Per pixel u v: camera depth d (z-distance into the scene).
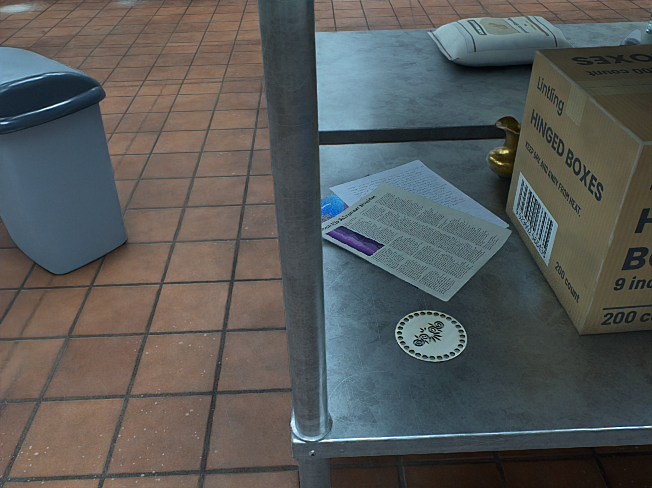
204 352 1.153
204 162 1.785
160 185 1.679
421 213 1.079
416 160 1.237
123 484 0.929
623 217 0.706
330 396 0.749
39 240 1.294
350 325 0.851
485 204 1.103
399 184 1.167
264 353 1.147
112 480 0.935
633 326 0.822
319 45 1.877
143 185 1.681
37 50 2.688
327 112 1.457
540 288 0.907
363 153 1.278
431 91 1.551
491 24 1.738
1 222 1.542
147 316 1.240
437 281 0.925
